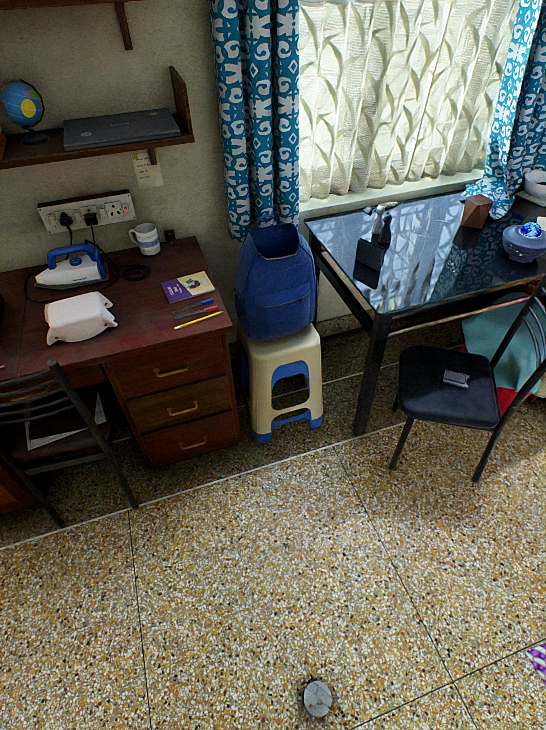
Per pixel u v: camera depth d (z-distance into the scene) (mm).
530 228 1497
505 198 1837
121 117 1329
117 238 1641
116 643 1400
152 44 1271
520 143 1758
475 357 1671
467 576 1517
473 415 1482
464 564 1545
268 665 1350
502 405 1880
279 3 1175
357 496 1735
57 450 1434
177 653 1377
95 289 1480
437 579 1512
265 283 1432
